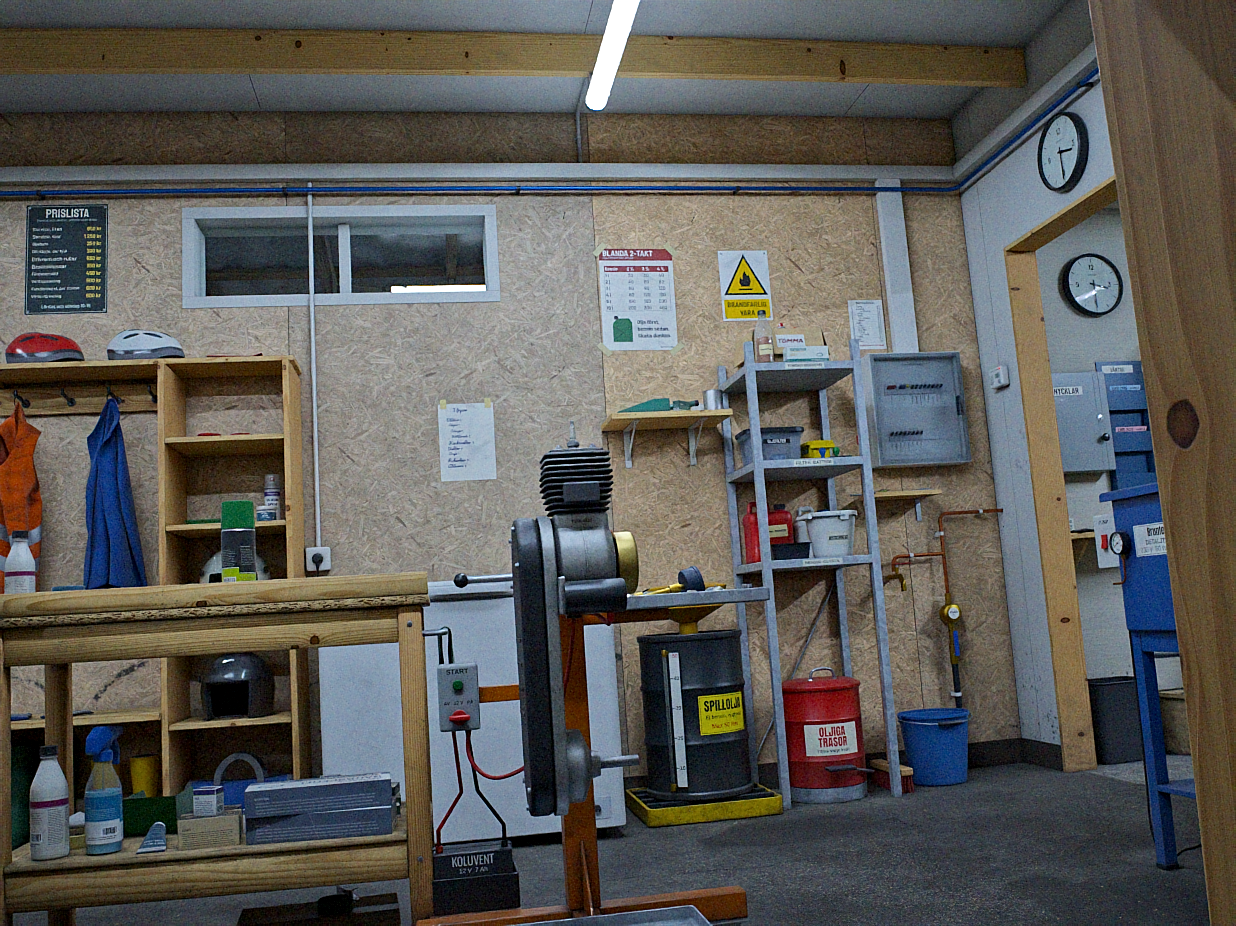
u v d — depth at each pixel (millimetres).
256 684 3668
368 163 4243
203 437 3704
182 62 3592
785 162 4577
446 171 4289
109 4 3437
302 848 2001
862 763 3892
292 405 3842
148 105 4123
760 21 3836
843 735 3851
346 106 4259
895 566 4310
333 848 2014
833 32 3942
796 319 4479
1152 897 2388
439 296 4247
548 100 4332
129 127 4152
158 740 3847
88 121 4129
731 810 3639
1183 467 216
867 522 3973
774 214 4533
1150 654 2671
